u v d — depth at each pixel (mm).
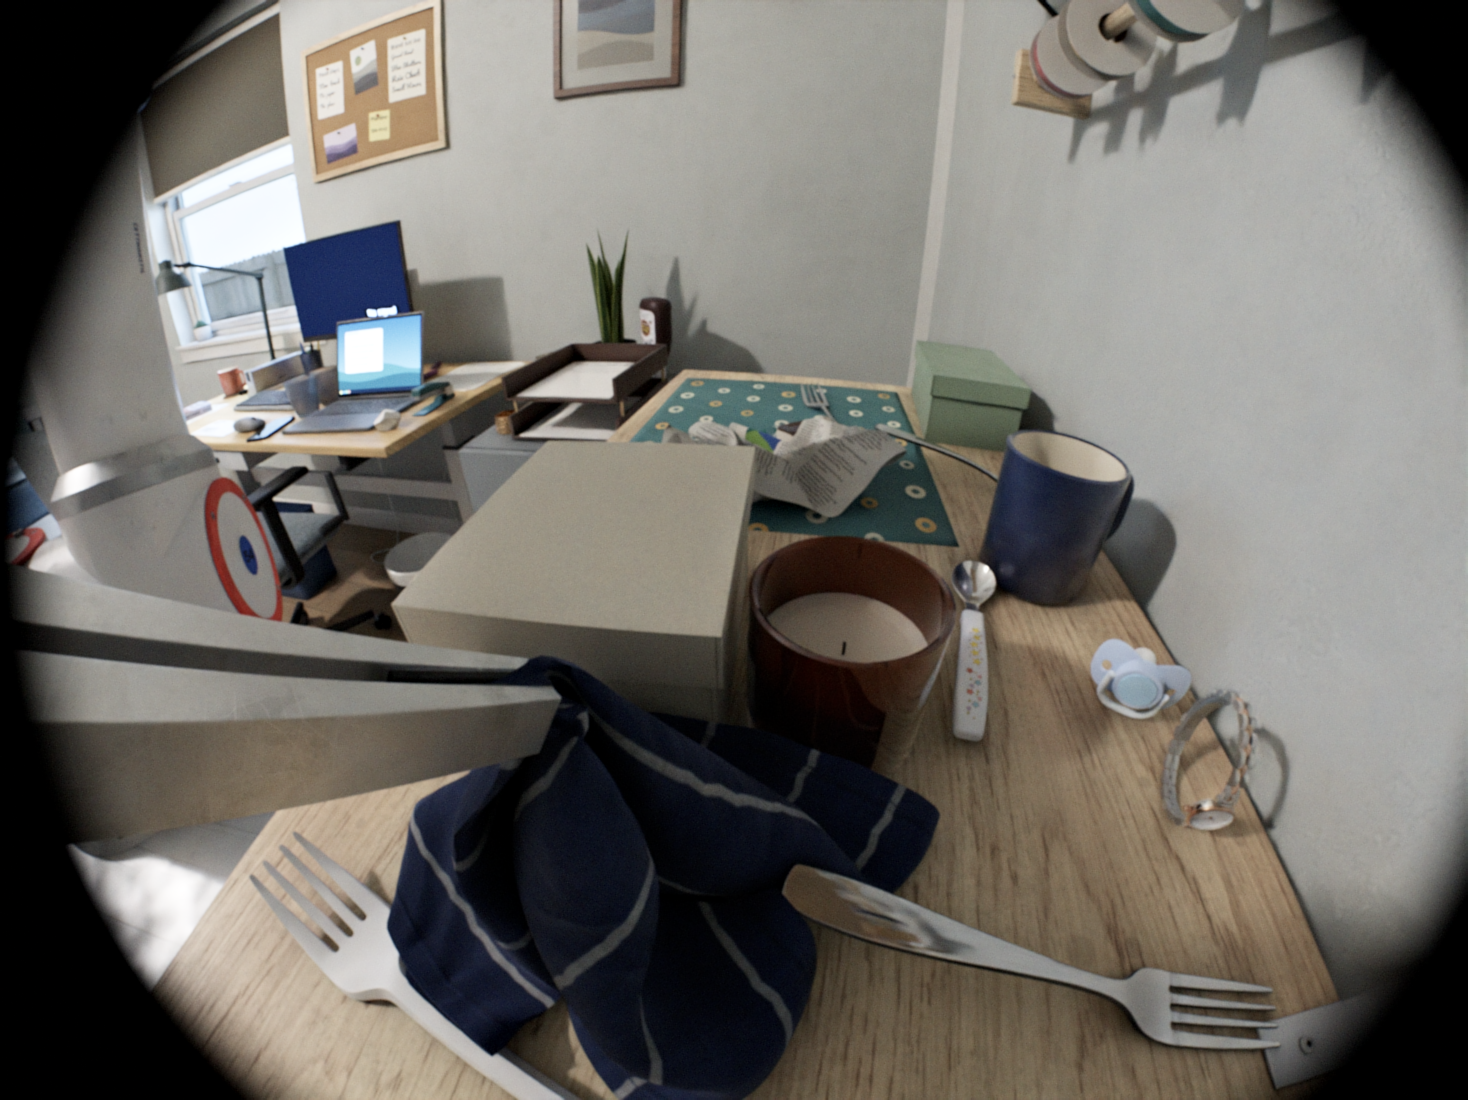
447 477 1799
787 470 402
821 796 189
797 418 590
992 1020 127
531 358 1514
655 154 1166
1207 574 270
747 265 1309
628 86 1058
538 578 184
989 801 202
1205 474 278
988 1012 130
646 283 1361
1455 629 110
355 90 1046
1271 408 219
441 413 1067
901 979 141
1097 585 338
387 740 65
